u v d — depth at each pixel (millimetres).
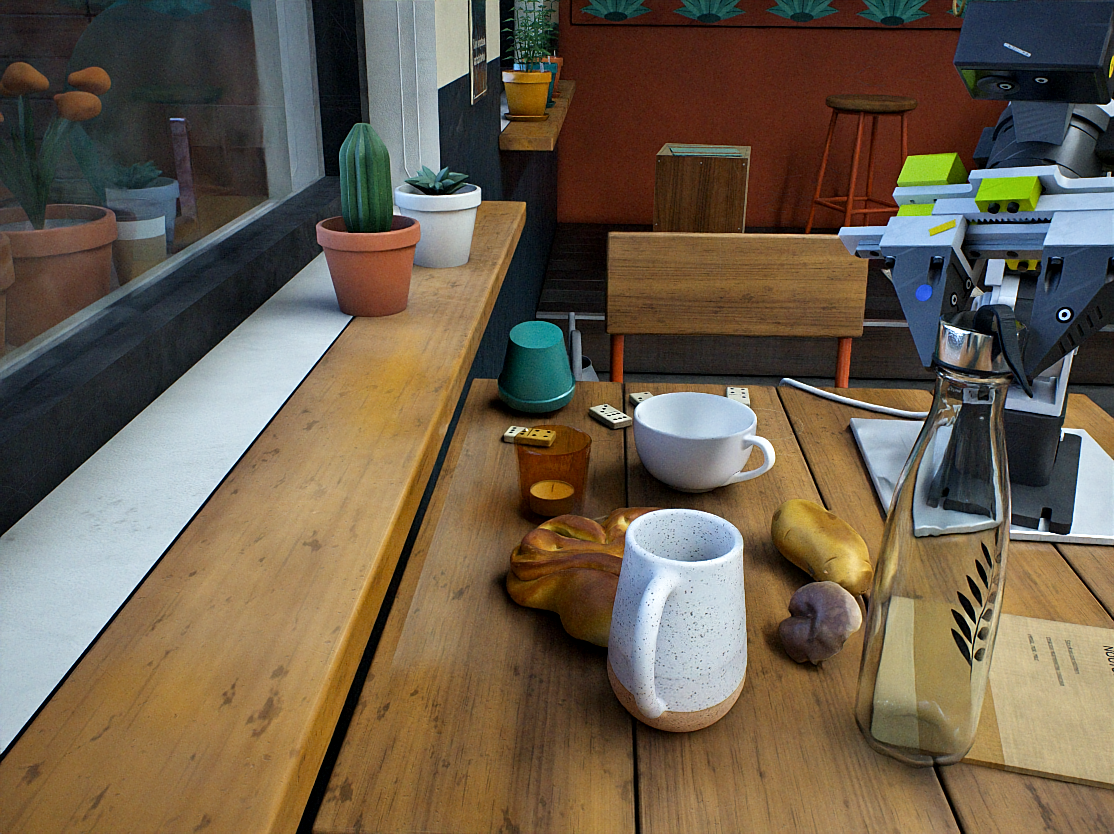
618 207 4652
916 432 1033
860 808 565
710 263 1480
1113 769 590
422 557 811
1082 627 723
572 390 1086
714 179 3371
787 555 786
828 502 908
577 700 649
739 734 621
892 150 4504
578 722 629
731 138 4516
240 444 644
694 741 614
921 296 553
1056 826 554
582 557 724
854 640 713
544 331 1069
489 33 1867
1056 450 899
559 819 555
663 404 964
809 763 598
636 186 4613
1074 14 468
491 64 1912
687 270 1483
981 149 580
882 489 912
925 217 565
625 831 548
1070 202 513
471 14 1580
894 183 4557
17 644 445
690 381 3347
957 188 562
